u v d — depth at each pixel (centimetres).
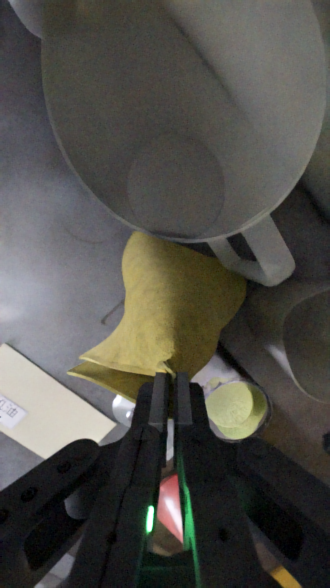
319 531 5.6
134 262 24.1
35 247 30.8
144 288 18.8
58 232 30.6
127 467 6.9
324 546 5.6
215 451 7.5
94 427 37.5
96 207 30.3
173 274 19.6
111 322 33.9
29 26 24.7
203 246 32.5
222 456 7.9
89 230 30.8
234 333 35.8
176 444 9.0
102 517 5.2
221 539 5.2
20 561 5.7
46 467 6.8
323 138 24.7
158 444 7.6
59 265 31.6
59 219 30.3
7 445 37.2
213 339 16.1
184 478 6.7
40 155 28.5
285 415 40.0
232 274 29.3
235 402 22.3
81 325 33.7
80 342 34.3
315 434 41.4
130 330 17.5
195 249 32.5
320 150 26.1
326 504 6.1
